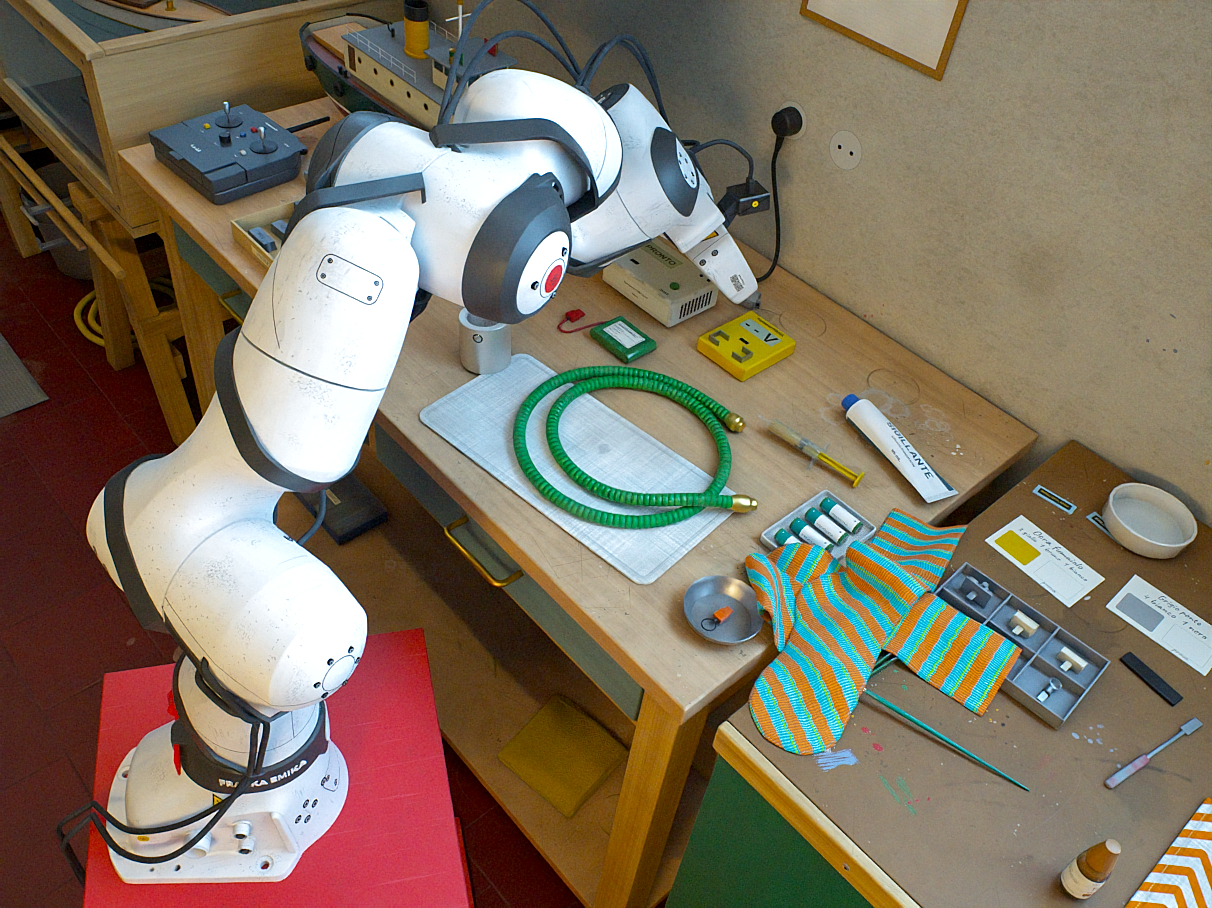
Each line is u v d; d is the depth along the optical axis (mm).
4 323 2408
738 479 1149
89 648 1821
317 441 730
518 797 1514
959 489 1174
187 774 924
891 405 1268
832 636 977
